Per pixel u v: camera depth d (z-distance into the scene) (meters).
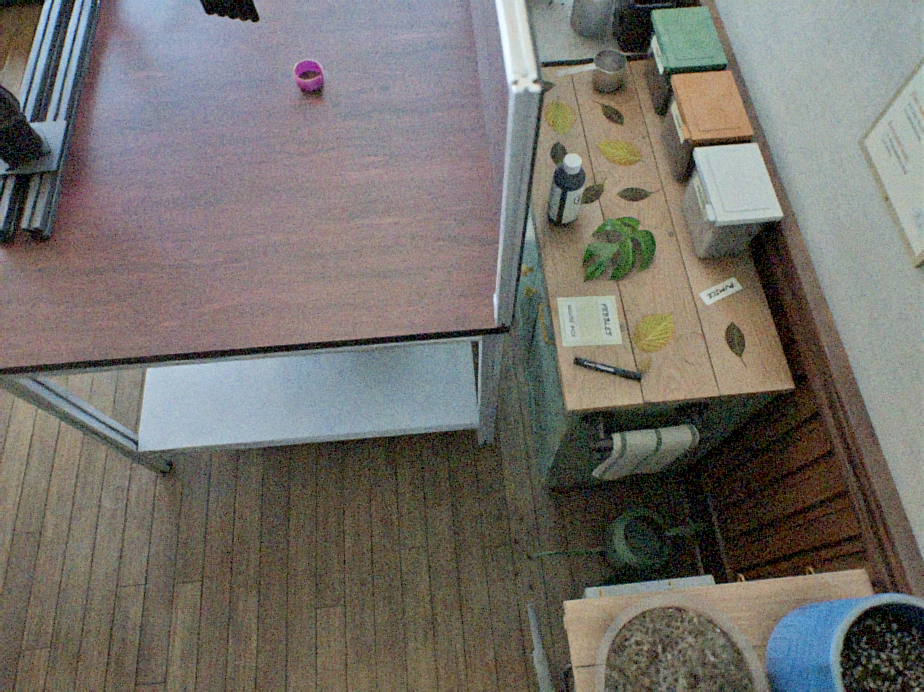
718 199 1.229
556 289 1.326
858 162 1.056
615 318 1.297
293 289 1.286
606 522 1.916
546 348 1.599
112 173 1.408
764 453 1.437
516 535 1.901
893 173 0.964
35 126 1.403
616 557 1.771
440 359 1.879
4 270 1.305
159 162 1.420
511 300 1.158
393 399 1.828
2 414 2.059
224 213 1.363
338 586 1.843
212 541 1.895
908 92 0.920
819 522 1.239
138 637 1.788
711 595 1.025
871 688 0.837
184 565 1.867
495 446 2.013
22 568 1.864
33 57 1.499
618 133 1.498
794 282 1.223
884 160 0.981
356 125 1.463
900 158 0.947
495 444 2.016
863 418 1.084
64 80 1.475
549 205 1.357
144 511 1.931
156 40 1.578
